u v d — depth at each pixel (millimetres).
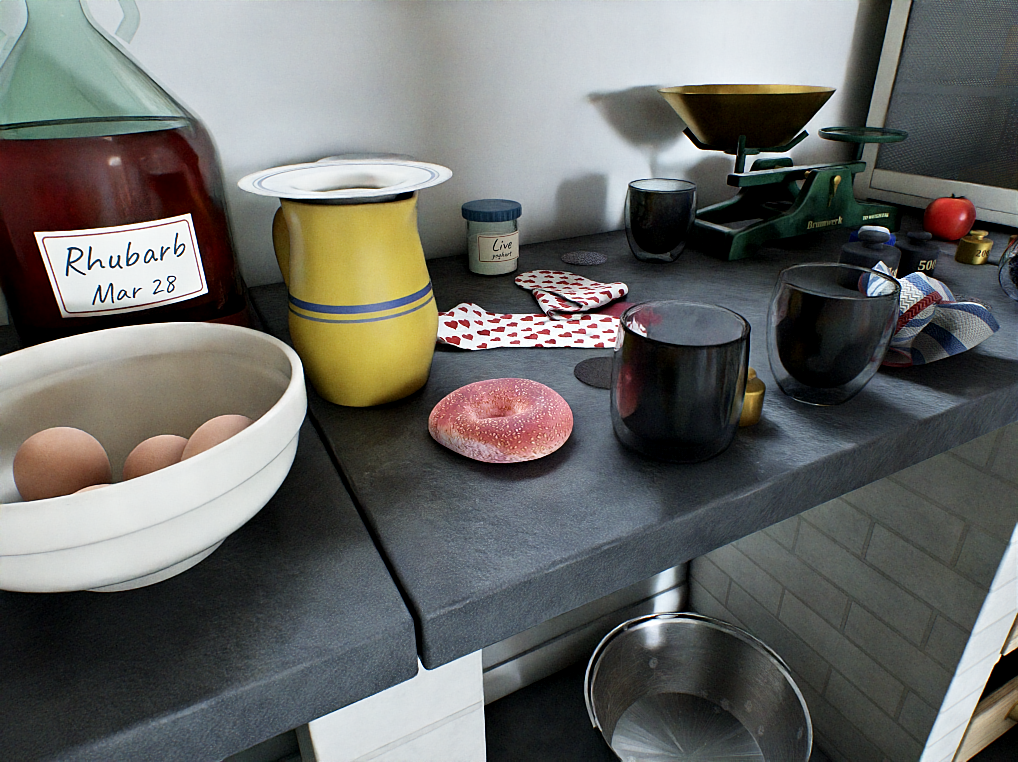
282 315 669
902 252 735
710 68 930
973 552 835
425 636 321
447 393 515
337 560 349
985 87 900
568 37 816
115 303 465
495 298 707
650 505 388
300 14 674
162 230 467
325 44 695
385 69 732
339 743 393
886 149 1086
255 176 472
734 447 442
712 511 391
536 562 346
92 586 286
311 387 527
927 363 553
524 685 1260
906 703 974
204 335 415
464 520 378
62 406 396
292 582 335
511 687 1244
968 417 498
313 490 405
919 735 966
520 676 1243
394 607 320
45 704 275
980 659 912
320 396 503
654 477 413
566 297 670
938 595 891
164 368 419
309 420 482
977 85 906
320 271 447
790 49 983
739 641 1178
